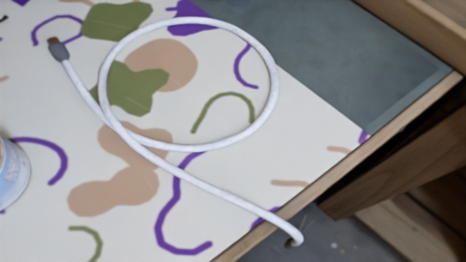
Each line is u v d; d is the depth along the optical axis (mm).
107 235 308
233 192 324
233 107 356
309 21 400
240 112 354
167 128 346
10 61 372
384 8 393
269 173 331
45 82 363
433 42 379
